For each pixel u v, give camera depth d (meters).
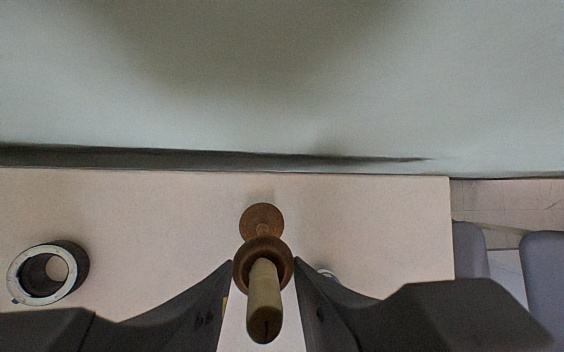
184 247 0.244
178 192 0.248
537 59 0.071
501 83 0.087
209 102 0.111
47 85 0.093
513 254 0.992
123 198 0.237
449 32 0.059
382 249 0.289
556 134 0.172
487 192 1.229
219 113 0.128
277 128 0.161
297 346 0.258
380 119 0.137
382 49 0.066
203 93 0.100
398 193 0.301
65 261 0.209
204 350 0.080
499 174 0.774
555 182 1.333
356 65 0.075
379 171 0.664
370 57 0.070
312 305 0.090
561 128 0.154
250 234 0.249
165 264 0.239
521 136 0.180
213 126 0.157
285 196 0.271
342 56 0.070
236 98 0.105
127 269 0.232
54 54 0.070
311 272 0.101
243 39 0.062
